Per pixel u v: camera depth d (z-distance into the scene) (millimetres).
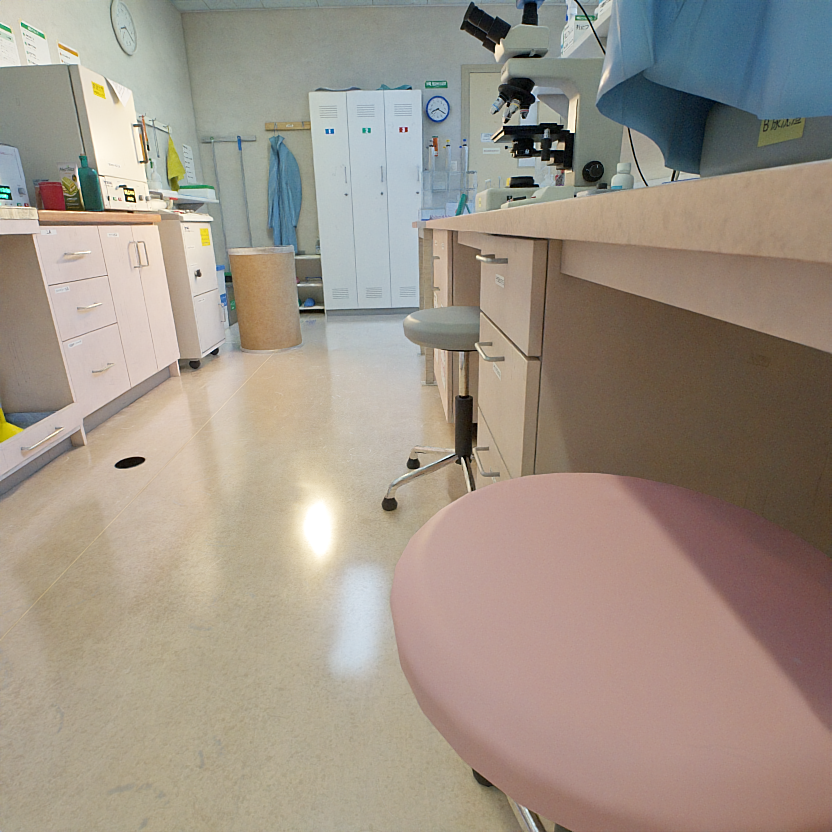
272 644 1024
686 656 286
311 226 4958
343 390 2607
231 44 4428
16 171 1989
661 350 668
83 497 1611
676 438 711
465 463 1498
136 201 2480
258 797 744
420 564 376
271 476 1723
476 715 273
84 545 1362
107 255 2202
